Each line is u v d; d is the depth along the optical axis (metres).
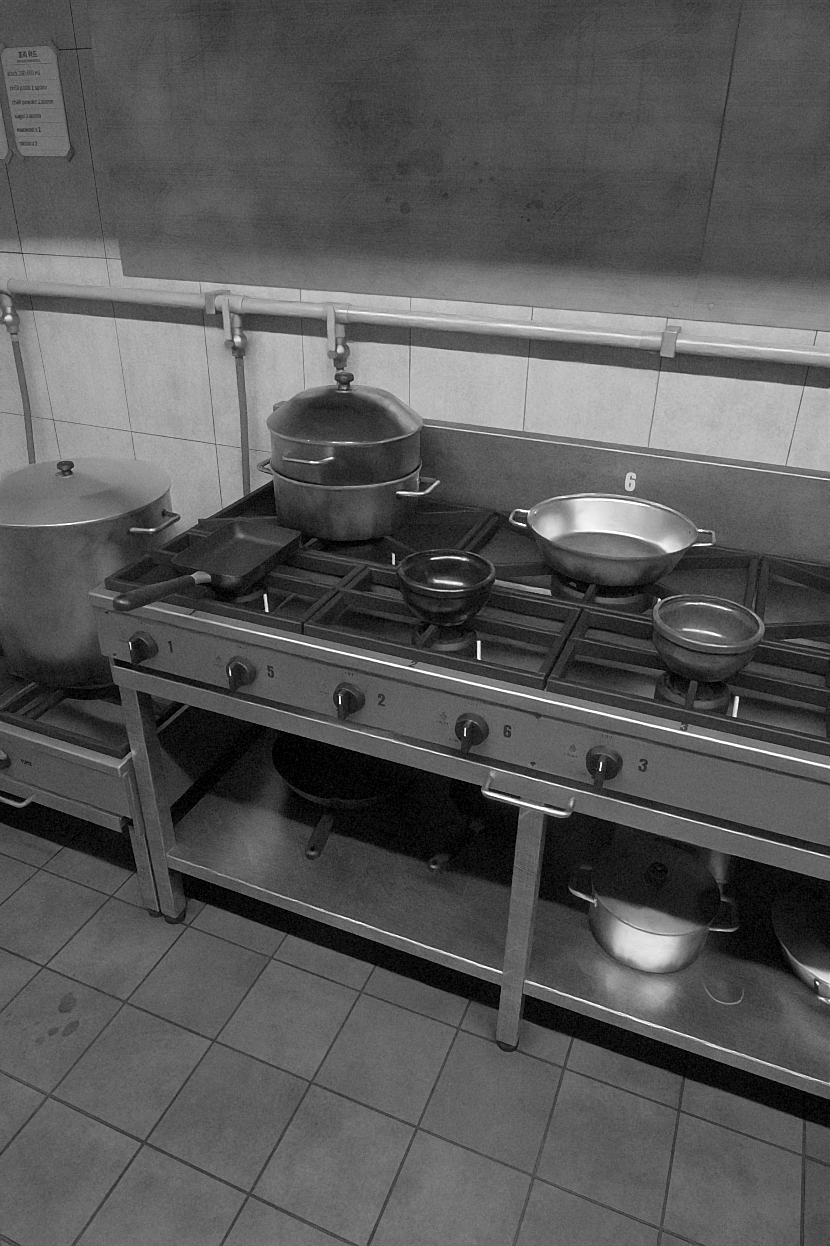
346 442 1.389
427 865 1.531
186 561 1.363
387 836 1.708
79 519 1.545
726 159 1.357
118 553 1.611
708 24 1.286
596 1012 1.380
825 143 1.297
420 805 1.791
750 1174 1.328
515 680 1.139
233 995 1.604
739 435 1.543
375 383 1.777
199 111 1.657
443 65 1.454
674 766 1.078
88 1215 1.260
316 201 1.648
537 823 1.241
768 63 1.279
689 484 1.494
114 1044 1.509
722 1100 1.436
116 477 1.684
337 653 1.204
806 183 1.330
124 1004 1.582
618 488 1.548
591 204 1.464
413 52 1.463
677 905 1.405
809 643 1.561
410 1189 1.303
